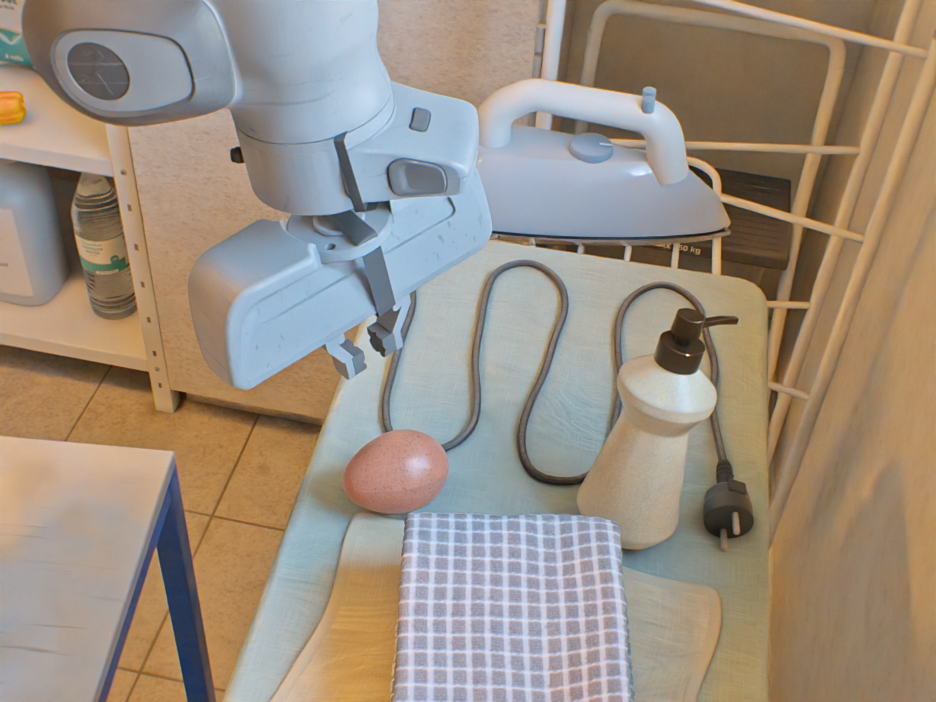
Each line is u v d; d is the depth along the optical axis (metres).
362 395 0.966
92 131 1.839
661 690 0.786
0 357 2.219
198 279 0.687
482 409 0.962
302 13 0.582
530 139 1.139
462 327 1.031
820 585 1.522
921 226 1.329
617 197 1.124
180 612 1.286
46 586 1.031
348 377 0.776
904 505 1.194
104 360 2.087
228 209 1.772
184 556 1.225
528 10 1.466
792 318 2.168
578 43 2.032
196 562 1.913
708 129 2.091
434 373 0.989
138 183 1.773
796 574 1.695
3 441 1.145
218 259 0.687
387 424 0.936
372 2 0.614
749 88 2.024
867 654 1.234
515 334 1.028
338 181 0.647
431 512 0.884
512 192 1.120
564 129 2.149
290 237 0.694
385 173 0.648
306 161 0.636
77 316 2.132
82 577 1.039
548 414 0.962
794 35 1.716
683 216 1.144
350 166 0.635
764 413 0.980
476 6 1.477
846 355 1.618
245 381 0.705
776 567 1.869
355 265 0.722
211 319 0.682
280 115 0.622
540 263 1.089
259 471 2.055
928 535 1.095
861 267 1.322
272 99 0.617
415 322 1.032
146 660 1.783
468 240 0.771
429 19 1.501
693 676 0.795
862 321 1.554
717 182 1.239
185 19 0.580
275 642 0.798
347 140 0.634
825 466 1.626
